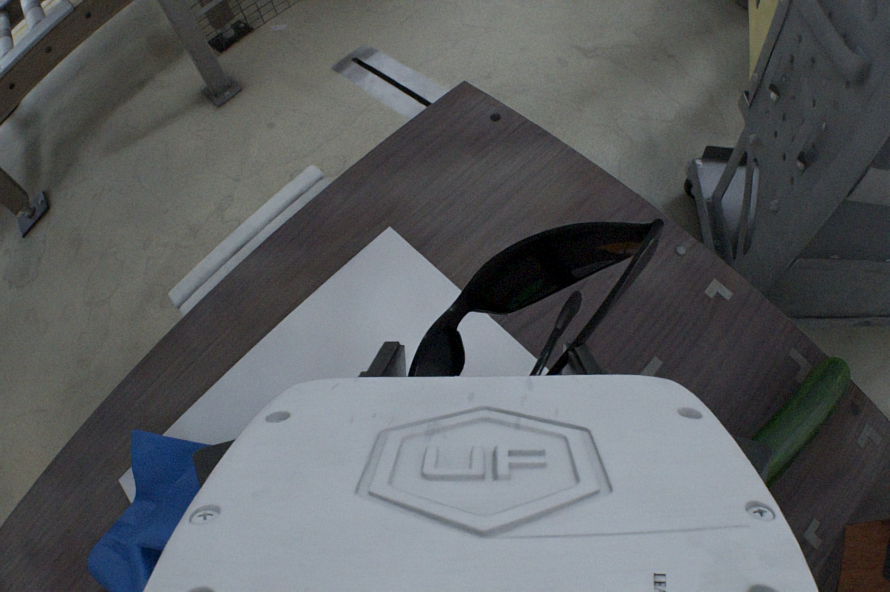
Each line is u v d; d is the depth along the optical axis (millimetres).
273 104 1436
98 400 1119
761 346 363
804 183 607
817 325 860
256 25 1640
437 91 1371
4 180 1237
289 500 73
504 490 75
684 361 367
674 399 104
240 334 418
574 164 447
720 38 1379
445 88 1372
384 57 1458
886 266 637
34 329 1237
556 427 93
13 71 1044
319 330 408
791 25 561
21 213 1457
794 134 619
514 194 441
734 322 374
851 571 261
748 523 61
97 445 391
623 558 56
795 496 312
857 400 331
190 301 474
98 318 1216
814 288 735
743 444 121
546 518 66
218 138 1412
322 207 459
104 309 1225
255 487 77
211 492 76
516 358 382
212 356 413
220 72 1423
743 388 352
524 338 390
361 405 106
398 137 481
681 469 76
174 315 1187
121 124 1534
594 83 1329
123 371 1143
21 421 1120
